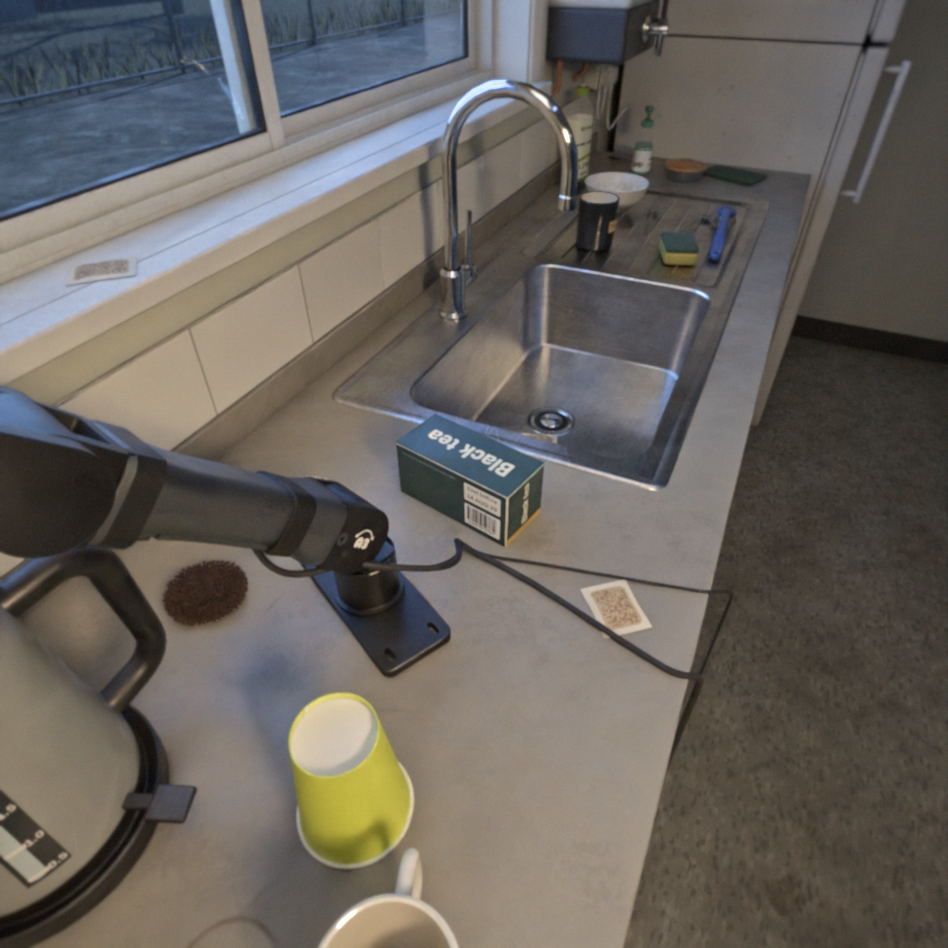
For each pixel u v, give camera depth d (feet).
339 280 3.142
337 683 1.890
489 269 4.150
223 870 1.516
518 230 4.702
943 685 5.186
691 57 5.753
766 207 5.021
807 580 6.023
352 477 2.598
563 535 2.345
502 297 3.859
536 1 4.242
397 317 3.662
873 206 8.238
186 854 1.542
